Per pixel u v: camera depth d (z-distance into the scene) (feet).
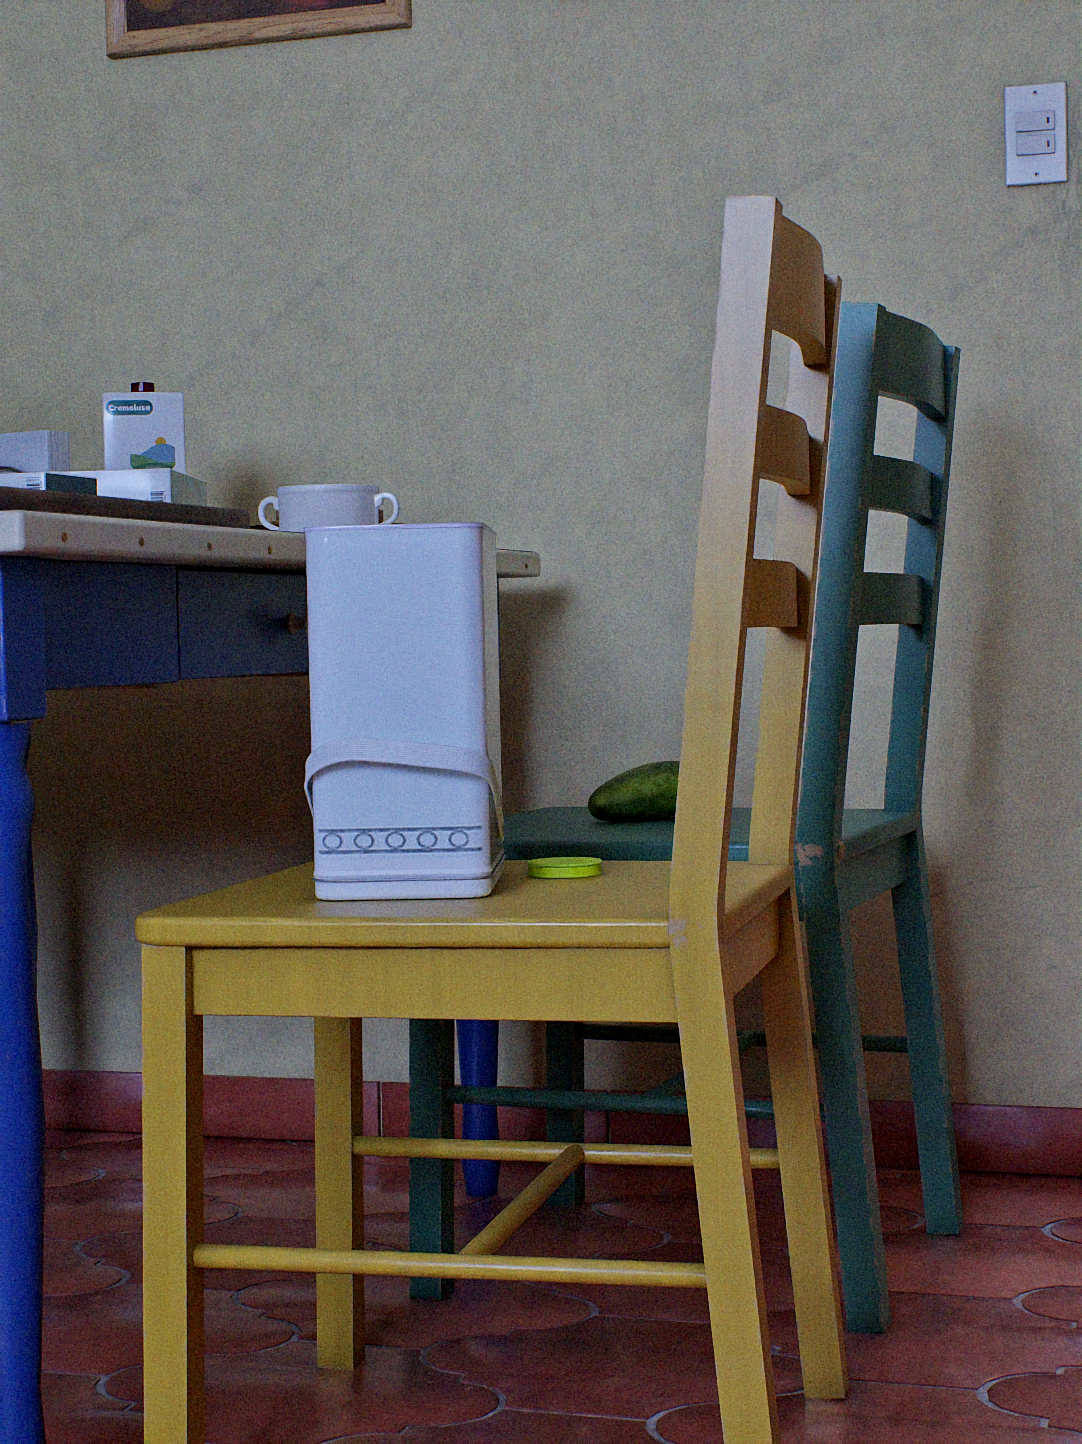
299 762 10.060
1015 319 9.074
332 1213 6.923
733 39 9.357
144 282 10.179
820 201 9.281
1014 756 9.149
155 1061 5.673
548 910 5.582
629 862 6.687
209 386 10.109
